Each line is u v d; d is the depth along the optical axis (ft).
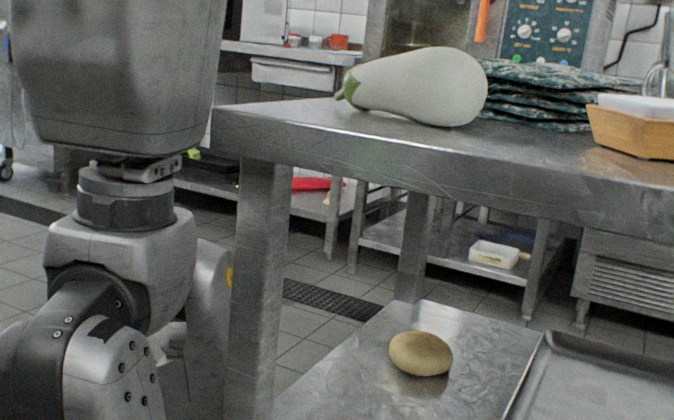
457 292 8.810
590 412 2.568
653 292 7.480
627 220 1.516
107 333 1.727
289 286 8.399
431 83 1.971
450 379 2.947
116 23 1.606
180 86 1.820
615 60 9.453
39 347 1.672
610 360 3.027
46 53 1.657
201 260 2.394
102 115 1.741
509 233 9.777
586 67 7.297
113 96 1.688
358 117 2.106
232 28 9.631
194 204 11.603
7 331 1.746
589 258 7.725
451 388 2.870
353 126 1.880
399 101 2.080
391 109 2.150
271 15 10.005
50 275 1.948
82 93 1.701
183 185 10.430
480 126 2.236
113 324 1.780
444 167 1.685
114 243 1.870
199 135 2.062
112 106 1.712
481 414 2.691
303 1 11.434
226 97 12.520
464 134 1.978
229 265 2.496
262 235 2.076
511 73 2.425
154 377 1.834
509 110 2.425
